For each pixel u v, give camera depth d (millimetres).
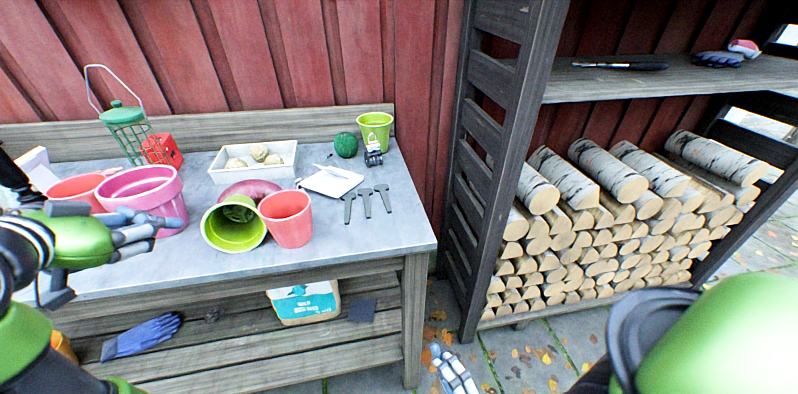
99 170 819
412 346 1002
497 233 951
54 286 331
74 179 694
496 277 1200
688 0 1061
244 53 881
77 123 877
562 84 792
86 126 886
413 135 1157
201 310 1197
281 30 865
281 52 914
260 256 640
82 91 854
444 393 1215
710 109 1365
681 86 796
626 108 1296
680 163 1383
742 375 133
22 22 743
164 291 652
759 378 130
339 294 1269
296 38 884
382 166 947
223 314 1193
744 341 138
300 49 903
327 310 1146
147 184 691
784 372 127
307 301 1080
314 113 1001
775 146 1185
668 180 1083
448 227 1421
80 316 645
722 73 915
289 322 1148
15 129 854
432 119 1152
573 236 1114
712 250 1425
